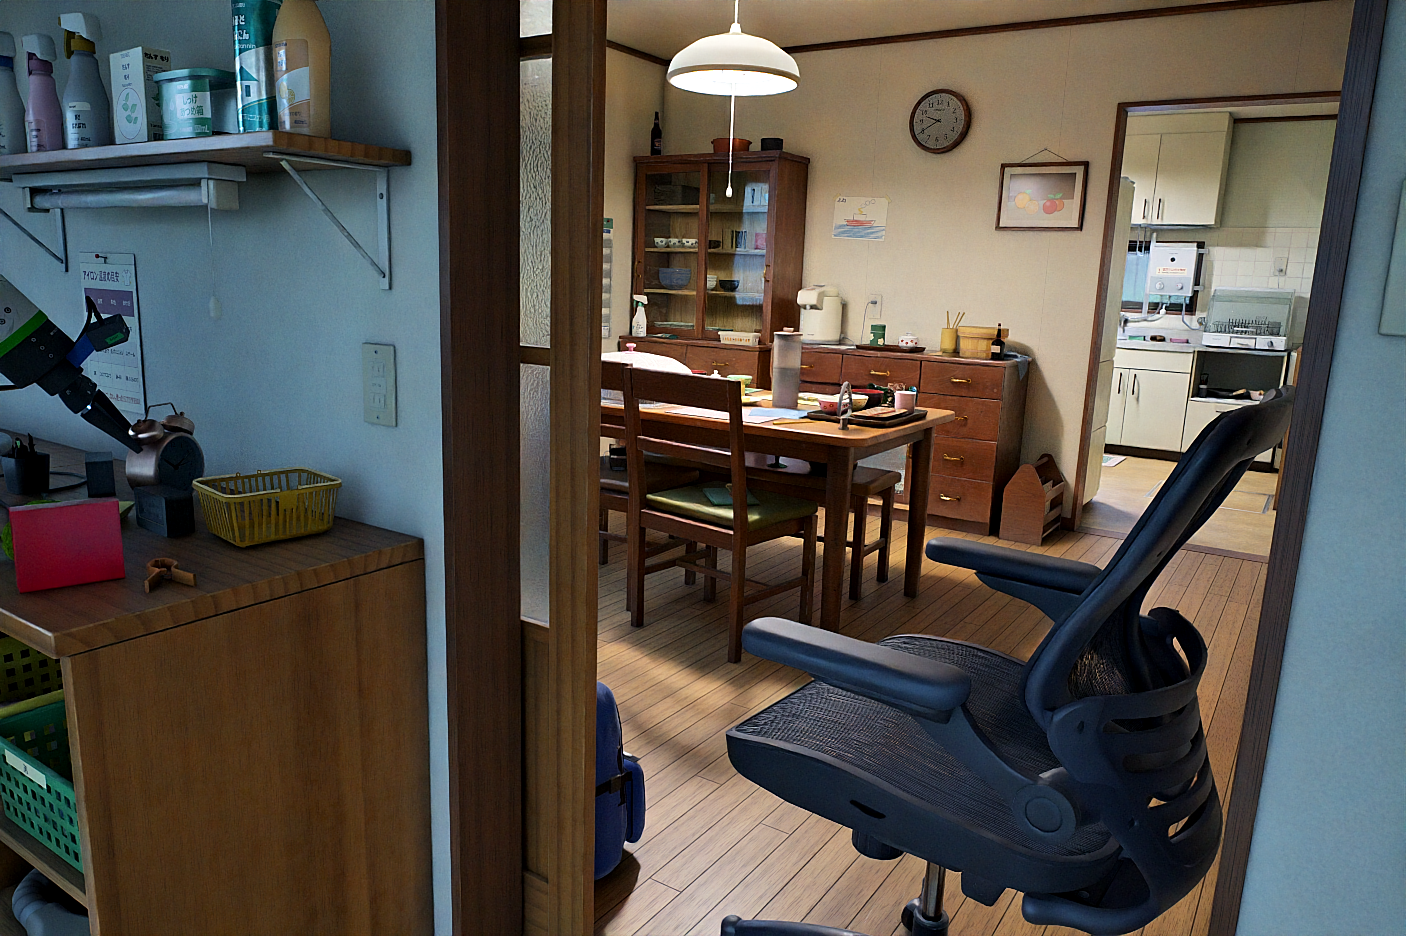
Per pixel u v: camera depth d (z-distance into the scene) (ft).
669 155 17.068
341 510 5.033
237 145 3.929
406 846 4.874
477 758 4.888
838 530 9.621
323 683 4.315
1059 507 15.081
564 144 4.438
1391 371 2.492
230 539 4.510
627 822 6.105
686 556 10.939
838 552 9.661
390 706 4.660
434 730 4.880
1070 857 3.333
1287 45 12.841
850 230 16.654
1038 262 15.027
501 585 4.859
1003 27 14.732
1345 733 2.670
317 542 4.554
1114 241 15.736
